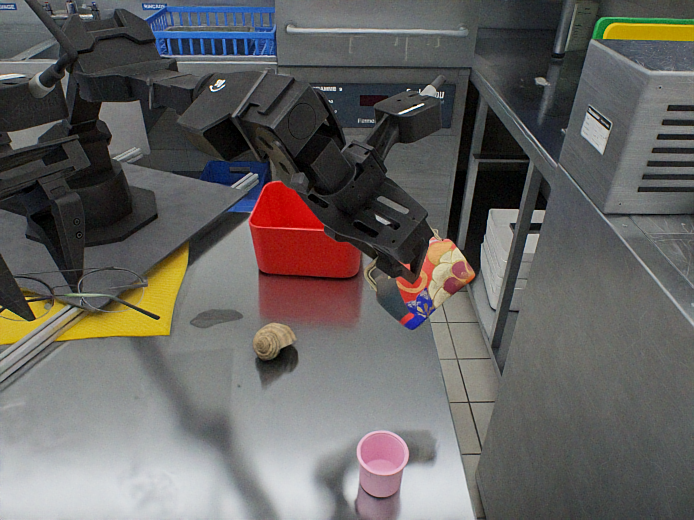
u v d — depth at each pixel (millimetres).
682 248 709
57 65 289
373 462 544
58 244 420
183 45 1843
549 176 1170
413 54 1756
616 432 741
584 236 836
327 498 513
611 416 755
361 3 1662
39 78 298
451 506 508
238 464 542
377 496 512
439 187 2058
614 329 747
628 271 712
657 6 1683
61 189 404
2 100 293
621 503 727
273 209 896
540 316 1015
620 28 1031
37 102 310
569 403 890
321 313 740
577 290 861
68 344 681
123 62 569
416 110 439
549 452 972
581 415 847
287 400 612
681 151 721
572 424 879
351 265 790
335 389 627
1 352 666
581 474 846
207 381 634
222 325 716
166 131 2634
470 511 504
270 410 600
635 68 692
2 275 361
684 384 597
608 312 764
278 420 588
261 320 726
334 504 508
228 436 570
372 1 1660
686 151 722
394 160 1987
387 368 656
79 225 409
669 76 665
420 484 527
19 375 635
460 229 2090
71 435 567
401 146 1956
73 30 545
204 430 576
